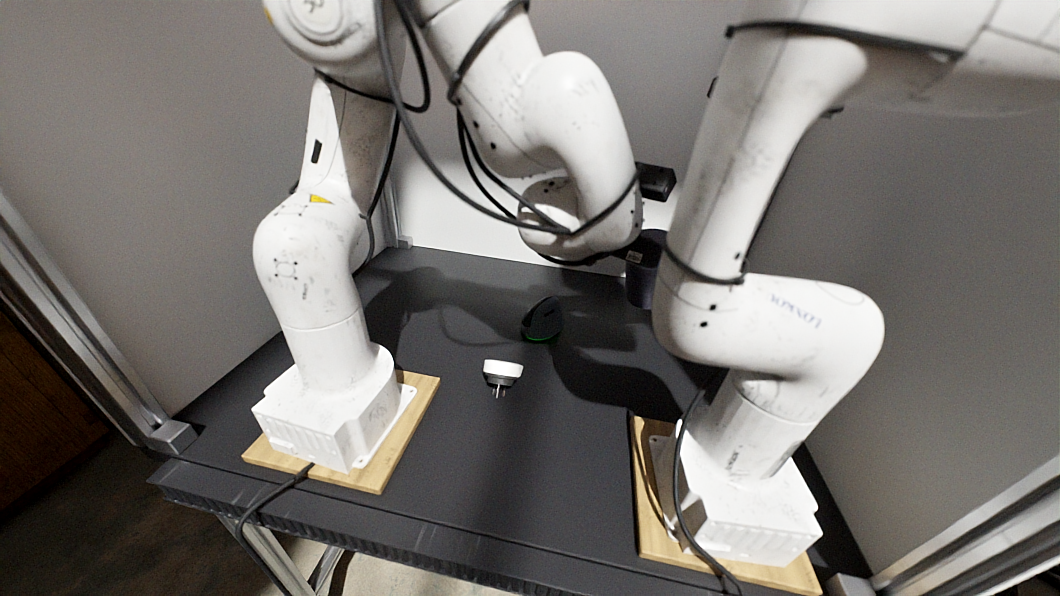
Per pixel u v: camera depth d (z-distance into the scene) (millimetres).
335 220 347
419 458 444
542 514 399
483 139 295
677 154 715
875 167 457
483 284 806
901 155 421
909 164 408
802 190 607
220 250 494
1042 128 288
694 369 619
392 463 422
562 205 323
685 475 357
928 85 176
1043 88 169
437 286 784
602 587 348
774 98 178
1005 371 288
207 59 437
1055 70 161
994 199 316
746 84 187
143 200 397
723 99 203
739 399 323
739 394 322
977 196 330
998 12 150
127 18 357
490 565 357
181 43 407
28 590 900
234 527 553
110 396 372
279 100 546
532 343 646
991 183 320
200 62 430
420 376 540
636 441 472
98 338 354
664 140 706
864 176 474
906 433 362
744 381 317
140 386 398
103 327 380
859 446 414
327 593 948
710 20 597
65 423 1087
